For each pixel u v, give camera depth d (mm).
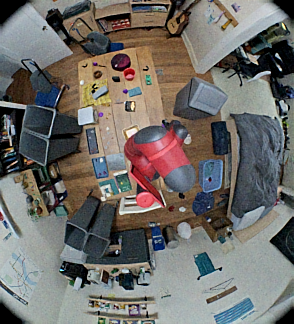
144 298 986
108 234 1233
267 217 1671
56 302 525
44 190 1273
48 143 841
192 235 2140
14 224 715
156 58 1485
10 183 840
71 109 1555
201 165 1821
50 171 1649
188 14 774
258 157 1349
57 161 1714
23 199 1028
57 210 1641
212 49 954
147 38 1356
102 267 1230
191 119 1696
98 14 713
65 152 1267
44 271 797
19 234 733
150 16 911
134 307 786
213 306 612
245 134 1312
